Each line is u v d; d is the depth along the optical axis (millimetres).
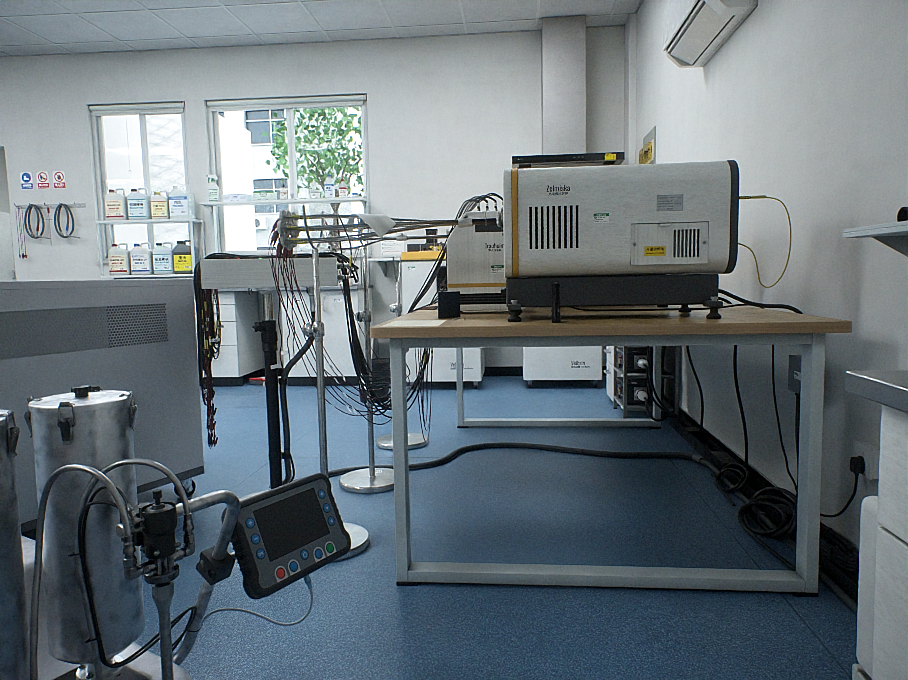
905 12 1698
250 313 5920
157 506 1063
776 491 2534
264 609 1858
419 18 5379
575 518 2492
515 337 1874
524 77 5743
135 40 5761
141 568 1047
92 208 6217
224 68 5974
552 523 2446
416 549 2239
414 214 5947
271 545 1384
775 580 1876
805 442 1851
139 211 5958
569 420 3933
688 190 1909
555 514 2537
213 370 5674
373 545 2280
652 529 2373
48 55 6110
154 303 2605
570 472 3065
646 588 1935
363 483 2876
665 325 1784
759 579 1880
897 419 744
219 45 5919
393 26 5527
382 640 1687
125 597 1169
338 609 1848
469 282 2402
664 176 1913
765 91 2631
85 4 5021
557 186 1941
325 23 5448
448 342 1893
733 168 1898
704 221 1914
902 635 743
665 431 3813
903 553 737
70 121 6153
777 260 2522
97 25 5429
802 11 2295
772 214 2567
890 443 759
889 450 761
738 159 2952
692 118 3710
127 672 1280
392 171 5927
